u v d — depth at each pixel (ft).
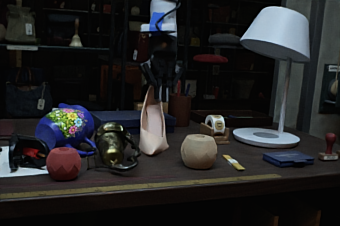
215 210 3.389
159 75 3.832
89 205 2.619
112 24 8.453
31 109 8.377
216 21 16.198
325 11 4.917
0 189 2.568
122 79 8.773
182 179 2.967
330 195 4.045
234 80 16.834
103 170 3.040
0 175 2.790
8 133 3.667
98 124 4.012
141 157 3.405
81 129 3.339
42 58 14.672
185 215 3.896
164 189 2.791
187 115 4.560
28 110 8.361
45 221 3.562
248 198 3.806
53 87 9.902
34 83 9.272
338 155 3.653
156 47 3.815
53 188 2.646
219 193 2.953
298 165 3.441
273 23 3.788
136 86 14.595
